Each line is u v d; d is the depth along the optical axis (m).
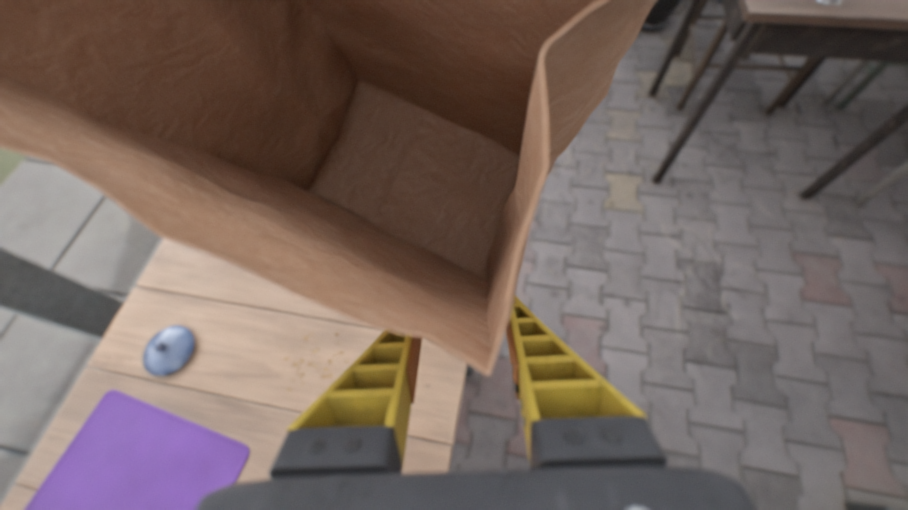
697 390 1.278
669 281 1.465
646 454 0.093
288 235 0.150
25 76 0.185
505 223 0.309
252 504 0.083
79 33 0.193
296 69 0.342
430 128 0.455
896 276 1.414
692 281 1.453
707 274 1.462
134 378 0.644
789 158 1.686
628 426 0.101
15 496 0.572
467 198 0.446
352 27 0.336
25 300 0.794
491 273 0.346
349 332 0.657
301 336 0.659
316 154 0.415
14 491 0.576
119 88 0.223
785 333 1.345
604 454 0.094
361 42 0.355
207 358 0.652
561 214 1.624
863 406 1.226
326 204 0.363
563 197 1.665
